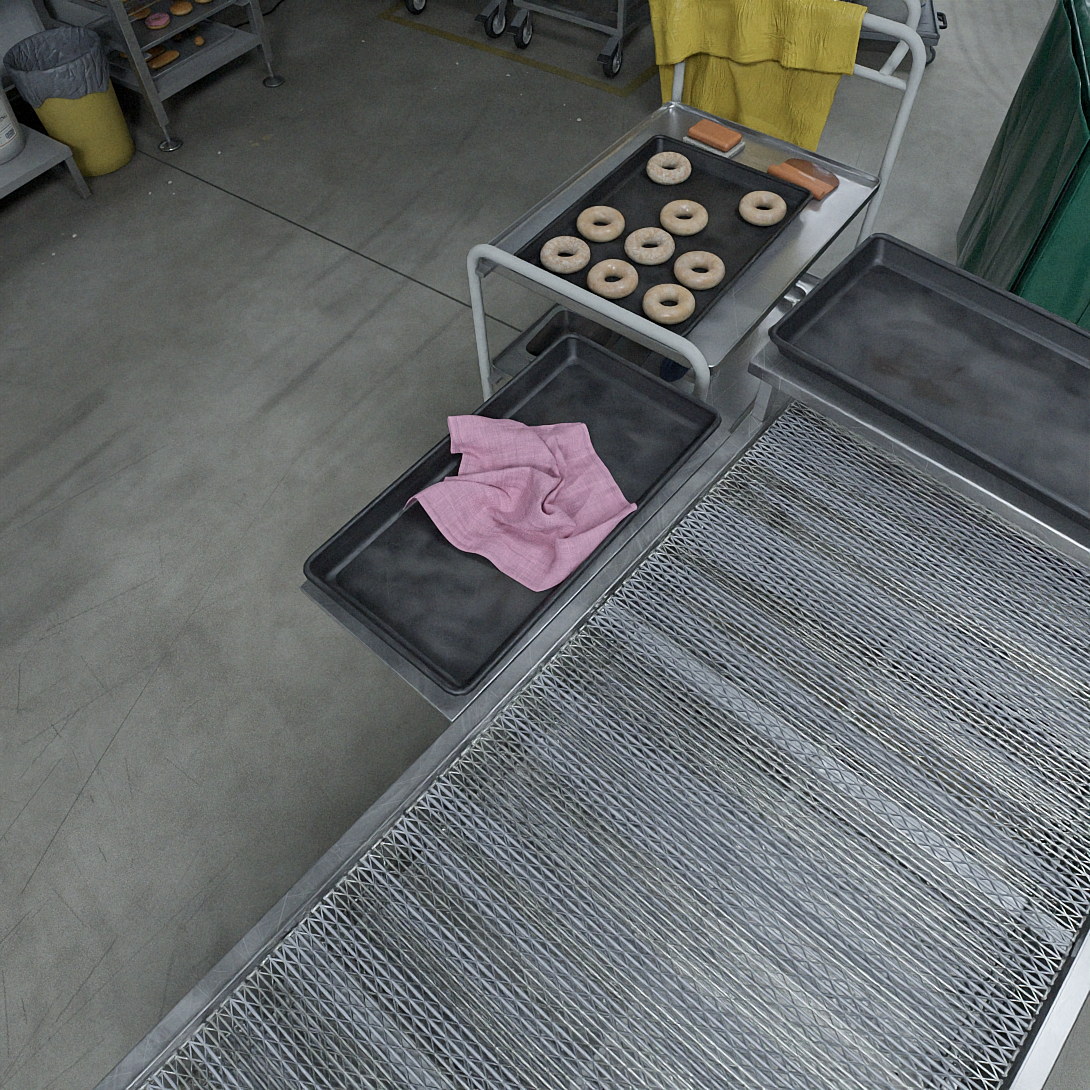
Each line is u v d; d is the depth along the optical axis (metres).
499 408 1.149
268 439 2.280
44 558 2.083
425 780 0.855
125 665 1.912
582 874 0.883
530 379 1.175
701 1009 0.738
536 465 1.084
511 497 1.081
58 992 1.531
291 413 2.330
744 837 0.821
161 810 1.724
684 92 1.871
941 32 3.466
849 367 1.025
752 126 1.762
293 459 2.238
